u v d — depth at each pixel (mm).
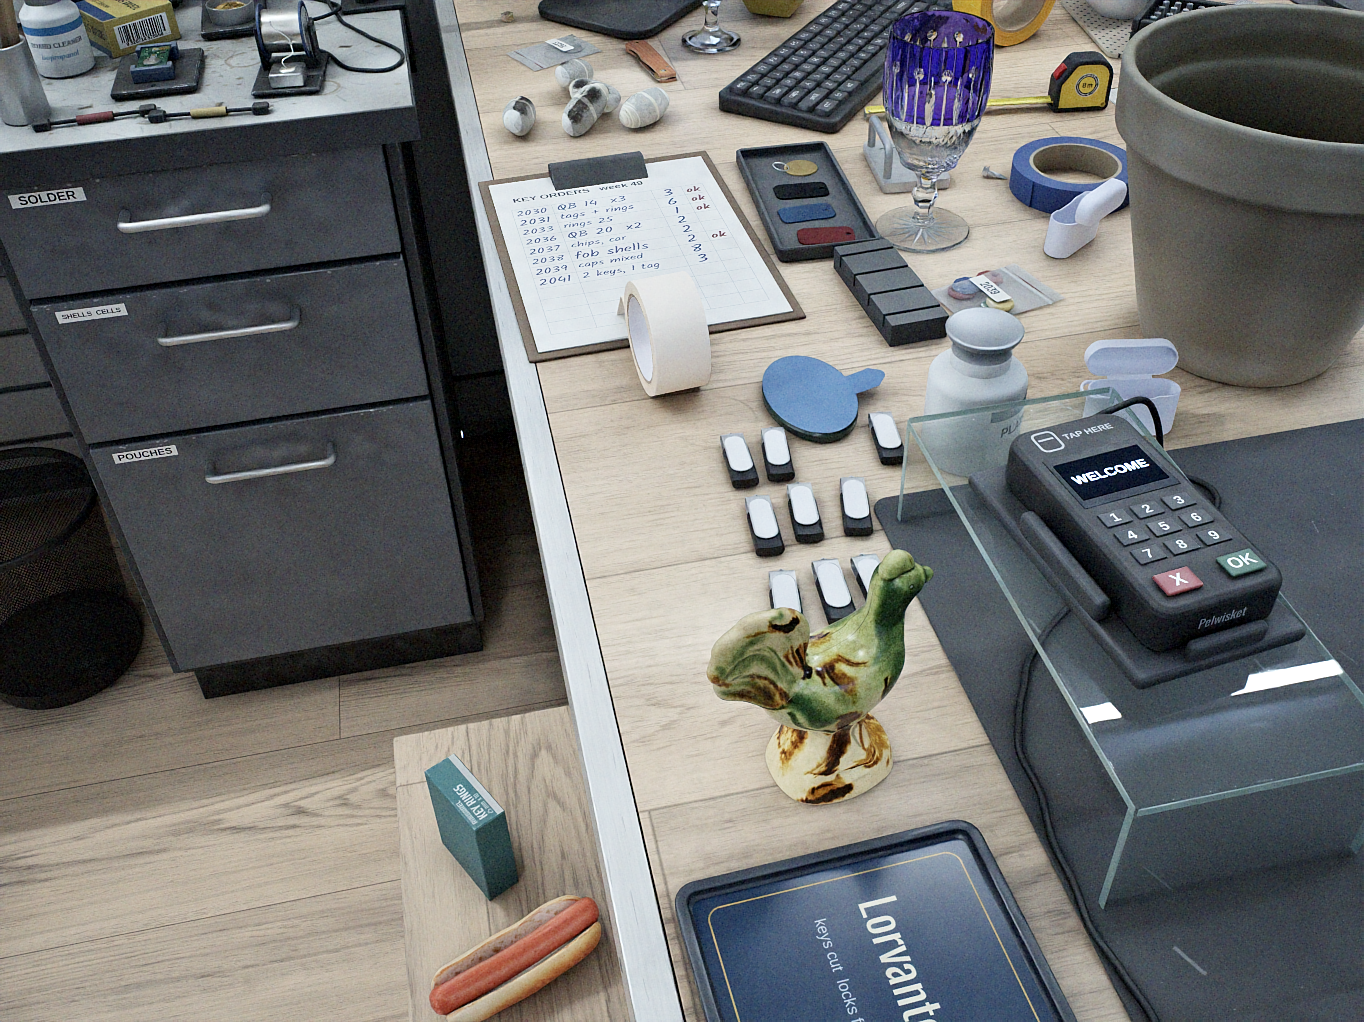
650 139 1305
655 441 927
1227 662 634
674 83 1409
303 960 1526
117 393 1437
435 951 929
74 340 1386
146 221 1287
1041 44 1463
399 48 1393
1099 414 729
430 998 865
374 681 1857
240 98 1312
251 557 1622
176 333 1406
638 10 1541
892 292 1033
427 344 1503
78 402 1434
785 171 1233
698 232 1146
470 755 1063
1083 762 697
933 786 692
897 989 598
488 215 1186
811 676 639
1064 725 717
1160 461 694
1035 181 1159
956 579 807
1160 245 912
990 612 785
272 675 1837
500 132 1327
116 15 1390
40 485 1859
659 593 809
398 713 1810
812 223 1155
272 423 1506
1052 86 1320
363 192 1350
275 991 1497
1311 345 915
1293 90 980
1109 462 694
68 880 1619
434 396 1550
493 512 2133
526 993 883
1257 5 959
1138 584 625
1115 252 1110
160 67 1318
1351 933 617
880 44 1423
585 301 1064
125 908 1586
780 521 857
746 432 932
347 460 1560
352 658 1849
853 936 619
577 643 779
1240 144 804
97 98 1322
